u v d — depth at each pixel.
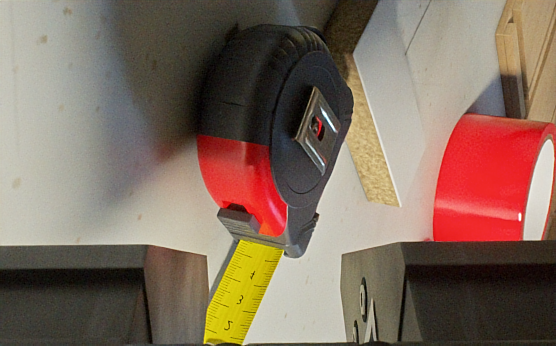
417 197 0.470
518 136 0.495
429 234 0.505
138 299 0.096
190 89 0.247
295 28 0.255
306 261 0.344
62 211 0.205
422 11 0.425
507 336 0.089
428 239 0.504
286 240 0.264
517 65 0.595
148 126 0.231
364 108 0.334
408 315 0.098
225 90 0.240
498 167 0.485
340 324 0.392
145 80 0.226
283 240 0.265
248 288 0.269
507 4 0.582
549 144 0.534
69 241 0.209
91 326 0.091
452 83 0.496
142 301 0.099
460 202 0.493
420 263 0.098
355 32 0.315
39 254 0.100
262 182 0.243
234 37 0.252
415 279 0.098
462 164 0.496
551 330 0.090
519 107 0.628
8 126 0.184
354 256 0.159
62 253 0.100
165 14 0.230
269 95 0.238
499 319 0.092
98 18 0.205
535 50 0.645
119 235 0.227
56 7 0.192
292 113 0.250
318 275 0.358
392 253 0.108
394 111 0.358
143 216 0.236
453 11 0.474
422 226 0.488
